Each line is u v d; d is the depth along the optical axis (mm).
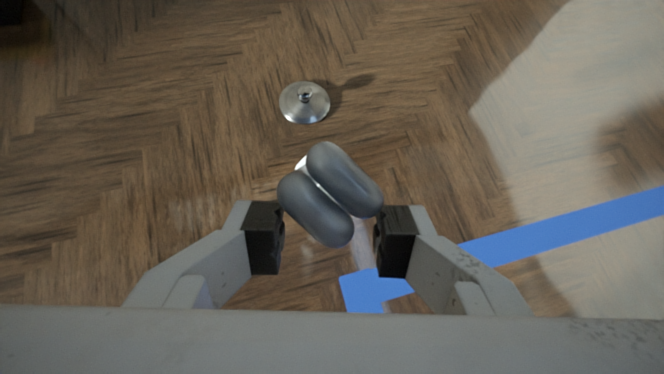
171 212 321
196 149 350
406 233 79
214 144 354
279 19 433
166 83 378
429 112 399
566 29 482
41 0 406
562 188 377
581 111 424
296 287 306
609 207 373
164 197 327
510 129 402
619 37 487
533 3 497
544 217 360
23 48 377
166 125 357
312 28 433
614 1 519
